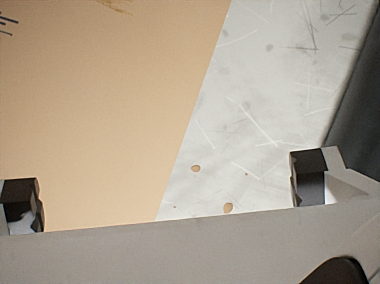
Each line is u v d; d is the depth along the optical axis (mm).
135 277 223
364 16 377
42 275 227
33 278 226
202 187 379
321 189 279
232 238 234
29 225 281
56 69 354
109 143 365
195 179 378
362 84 357
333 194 276
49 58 352
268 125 379
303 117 381
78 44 353
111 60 358
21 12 346
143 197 374
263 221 239
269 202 387
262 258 225
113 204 372
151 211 376
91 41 354
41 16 348
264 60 372
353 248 127
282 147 383
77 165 365
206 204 381
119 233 240
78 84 357
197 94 369
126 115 364
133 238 238
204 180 379
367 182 267
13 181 288
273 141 381
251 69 372
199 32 363
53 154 362
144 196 374
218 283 218
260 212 244
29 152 359
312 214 240
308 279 128
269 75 374
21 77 352
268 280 218
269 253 227
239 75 371
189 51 364
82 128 362
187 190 378
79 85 357
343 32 376
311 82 379
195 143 374
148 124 367
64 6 349
